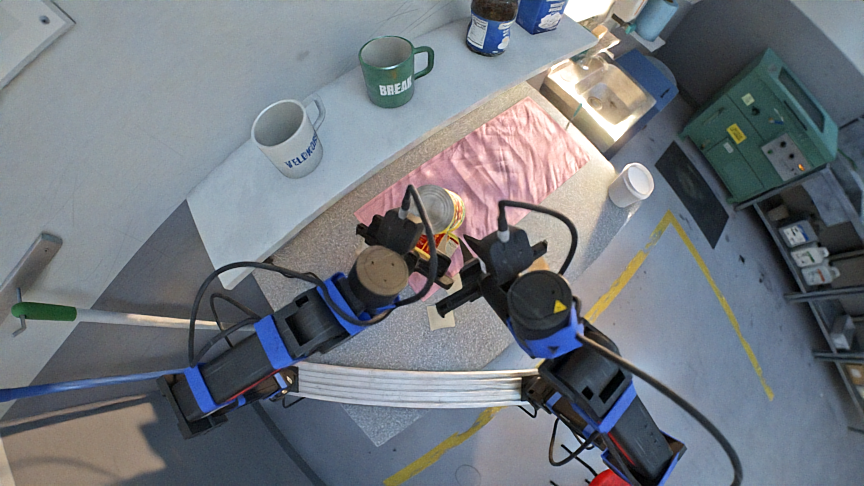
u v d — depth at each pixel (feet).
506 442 4.894
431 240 0.969
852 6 2.184
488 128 2.977
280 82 1.313
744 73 4.165
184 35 0.746
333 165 1.418
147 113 0.863
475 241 1.422
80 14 0.430
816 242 4.403
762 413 4.774
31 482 0.938
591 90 3.890
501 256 1.008
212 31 0.821
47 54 0.427
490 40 1.474
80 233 0.914
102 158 0.810
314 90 1.531
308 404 4.987
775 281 5.708
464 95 1.533
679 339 5.343
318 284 1.123
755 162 4.807
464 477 4.714
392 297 1.104
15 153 0.501
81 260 0.998
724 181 5.975
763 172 4.722
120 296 1.411
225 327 2.588
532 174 2.866
